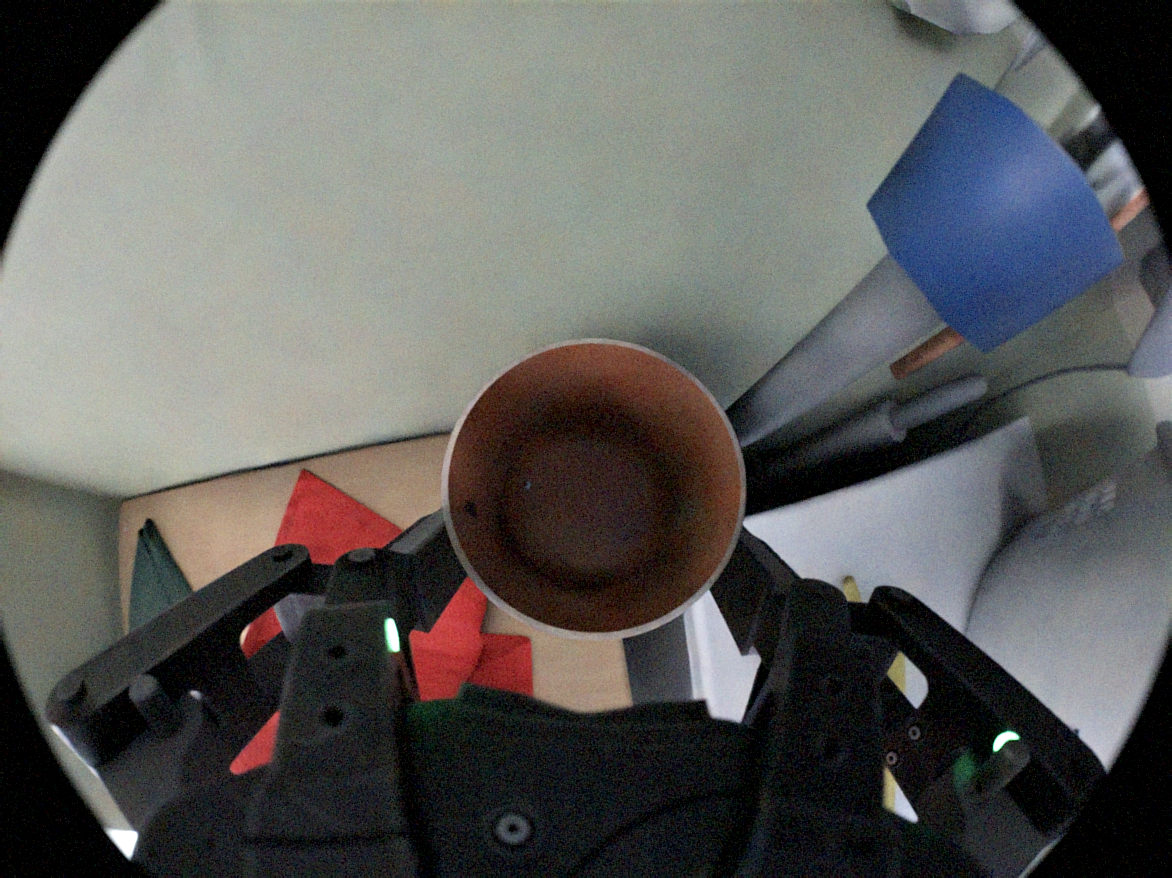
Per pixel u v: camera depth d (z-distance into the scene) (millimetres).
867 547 150
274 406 102
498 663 132
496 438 110
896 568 145
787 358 68
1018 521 151
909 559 147
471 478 96
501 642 135
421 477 156
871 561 147
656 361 89
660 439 134
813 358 58
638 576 130
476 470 100
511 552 125
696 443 105
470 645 130
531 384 101
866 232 64
